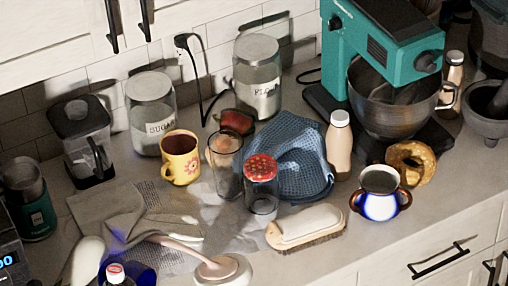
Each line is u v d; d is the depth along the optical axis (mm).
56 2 1645
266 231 2029
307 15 2410
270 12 2342
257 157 2064
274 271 1999
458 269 2283
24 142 2206
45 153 2257
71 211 2137
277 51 2235
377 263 2086
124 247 2044
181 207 2142
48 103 2173
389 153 2149
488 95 2280
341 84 2296
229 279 1896
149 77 2207
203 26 2263
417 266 2179
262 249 2043
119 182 2201
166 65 2273
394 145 2157
